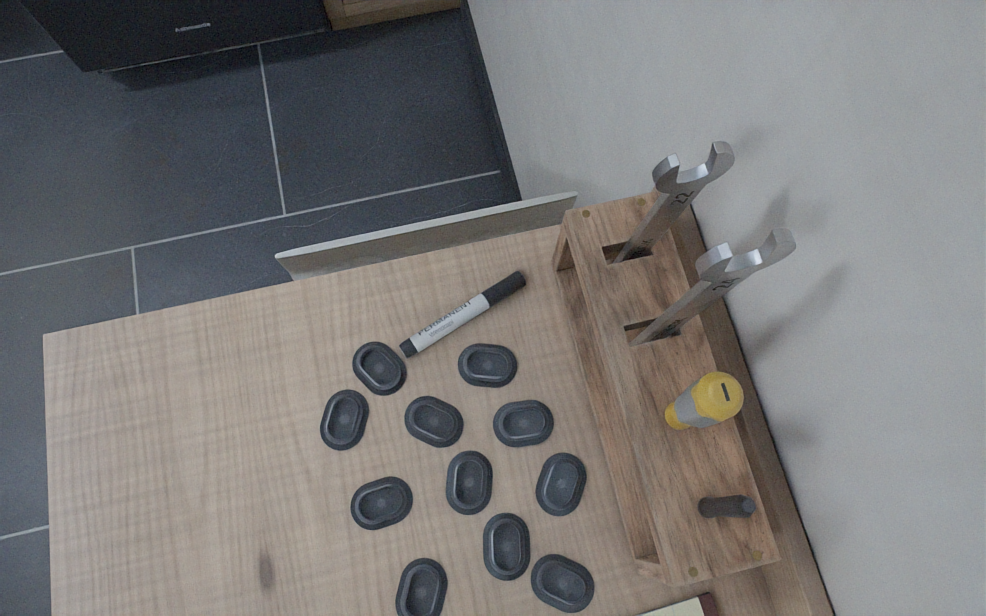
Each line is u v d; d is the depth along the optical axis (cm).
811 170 42.4
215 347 64.5
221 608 57.6
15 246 162.3
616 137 78.6
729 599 57.8
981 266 31.1
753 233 51.4
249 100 174.6
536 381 63.5
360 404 62.1
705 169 43.0
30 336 155.6
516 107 135.9
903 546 41.3
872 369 40.6
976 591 36.0
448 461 61.3
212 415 62.5
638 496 59.6
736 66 48.6
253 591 58.0
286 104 174.2
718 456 49.9
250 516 59.9
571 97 94.0
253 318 65.4
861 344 41.1
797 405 50.3
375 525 59.5
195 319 65.3
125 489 60.5
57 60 178.2
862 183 37.9
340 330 65.0
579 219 55.7
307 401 63.0
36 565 140.8
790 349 49.6
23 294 158.6
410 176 168.0
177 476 60.9
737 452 50.0
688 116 58.3
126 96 174.9
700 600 57.1
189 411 62.7
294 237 163.1
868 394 41.5
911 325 36.4
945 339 34.2
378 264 67.1
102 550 59.0
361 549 59.0
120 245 162.4
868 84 35.8
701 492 49.1
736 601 57.8
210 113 173.4
